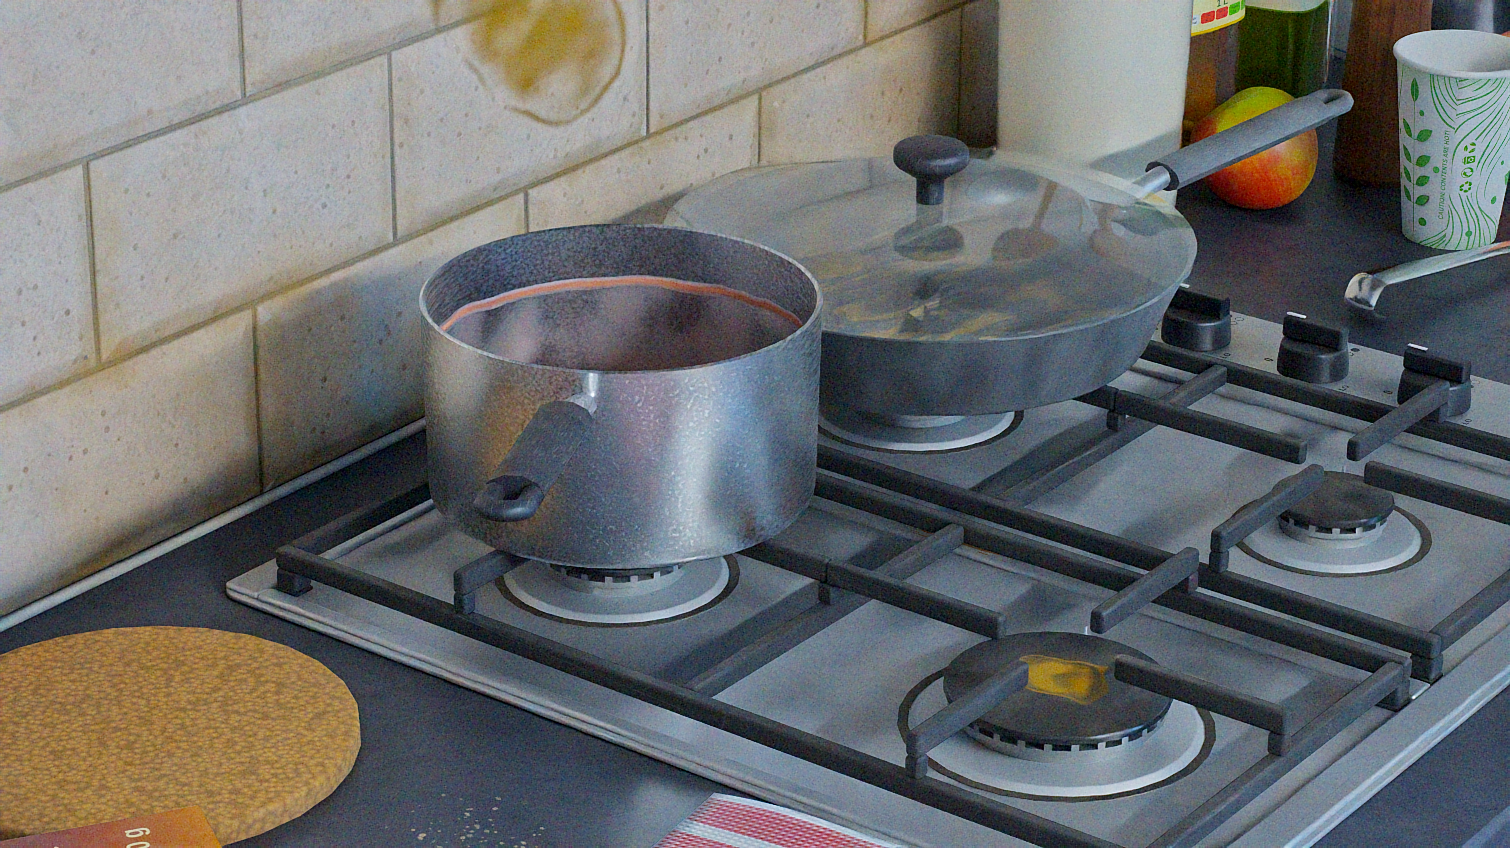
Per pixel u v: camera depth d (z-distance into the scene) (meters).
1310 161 2.168
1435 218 2.128
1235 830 1.523
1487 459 1.854
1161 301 1.815
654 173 2.001
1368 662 1.622
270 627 1.688
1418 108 2.106
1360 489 1.775
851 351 1.769
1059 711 1.570
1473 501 1.723
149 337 1.720
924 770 1.515
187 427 1.753
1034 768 1.561
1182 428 1.809
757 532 1.658
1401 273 2.032
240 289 1.759
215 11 1.698
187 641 1.653
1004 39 2.118
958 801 1.503
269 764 1.552
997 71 2.140
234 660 1.637
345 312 1.824
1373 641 1.651
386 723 1.607
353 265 1.826
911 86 2.185
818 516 1.794
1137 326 1.809
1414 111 2.109
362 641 1.669
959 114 2.244
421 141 1.839
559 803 1.545
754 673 1.645
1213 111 2.199
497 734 1.599
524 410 1.615
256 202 1.752
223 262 1.744
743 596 1.714
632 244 1.764
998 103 2.144
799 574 1.736
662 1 1.970
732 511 1.643
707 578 1.723
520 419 1.618
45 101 1.626
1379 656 1.619
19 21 1.602
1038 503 1.809
